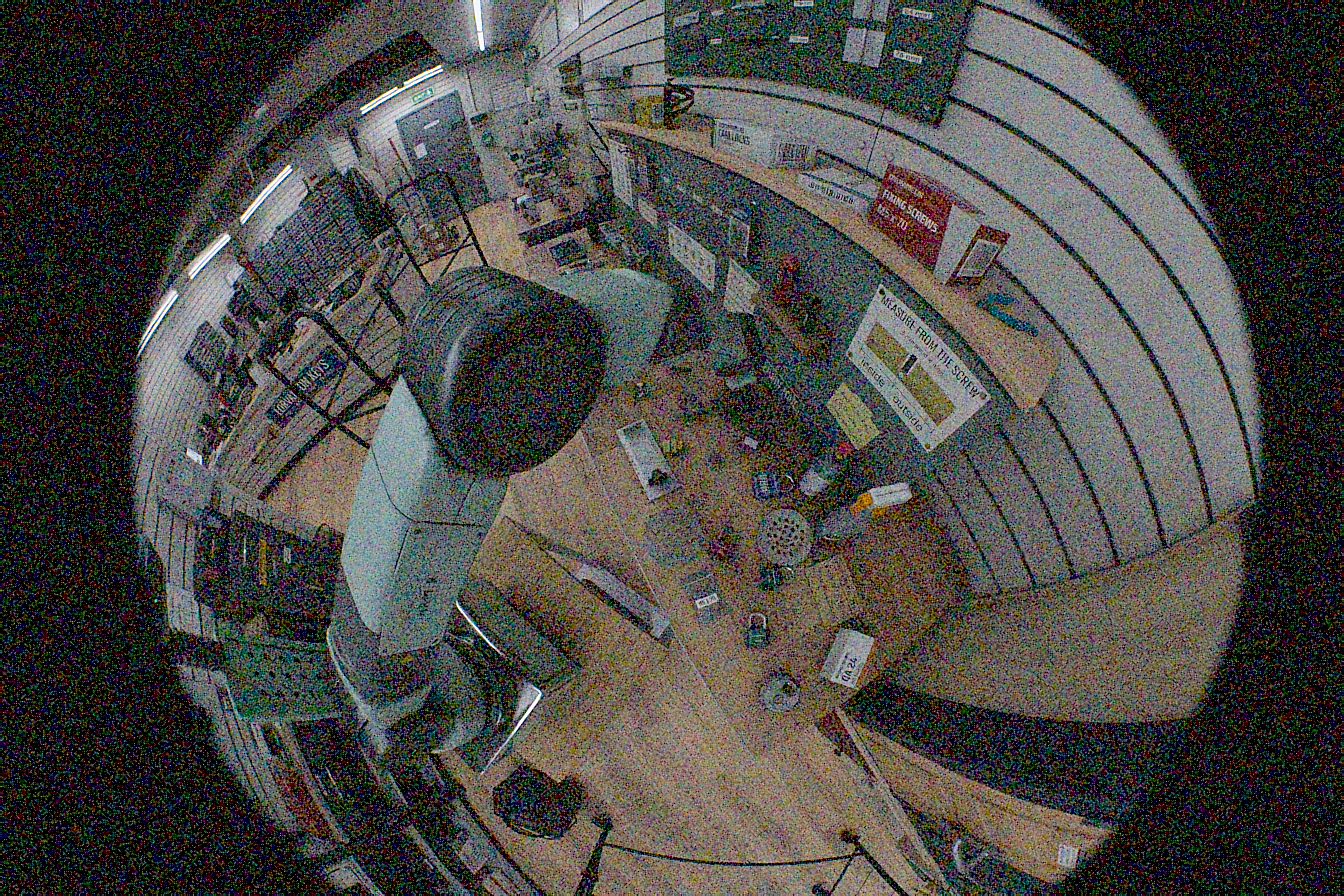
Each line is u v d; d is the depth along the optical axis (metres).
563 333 0.135
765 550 0.561
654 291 0.193
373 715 0.101
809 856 0.656
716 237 0.591
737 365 0.392
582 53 0.767
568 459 1.568
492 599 0.432
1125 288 0.102
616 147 0.743
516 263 2.393
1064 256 0.171
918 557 0.558
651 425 0.675
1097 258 0.124
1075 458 0.262
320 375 1.239
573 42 0.737
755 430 0.595
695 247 0.686
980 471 0.454
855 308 0.384
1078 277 0.165
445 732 0.181
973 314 0.245
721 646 0.494
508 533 0.611
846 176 0.358
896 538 0.577
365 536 0.112
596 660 0.513
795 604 0.526
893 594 0.528
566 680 0.374
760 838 0.749
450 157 2.375
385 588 0.110
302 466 1.442
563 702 0.469
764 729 0.424
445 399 0.101
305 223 1.328
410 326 0.117
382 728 0.109
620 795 0.867
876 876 0.475
